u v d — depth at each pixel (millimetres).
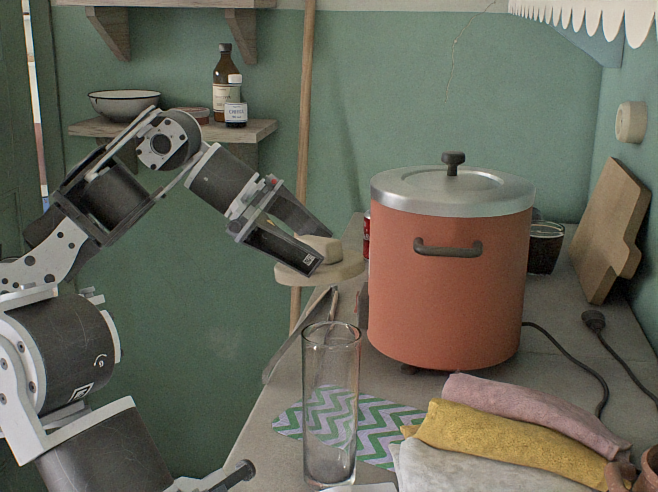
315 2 1689
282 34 1744
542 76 1680
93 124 1700
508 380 1006
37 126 4282
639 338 1136
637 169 1289
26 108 1837
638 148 1291
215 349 2013
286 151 1823
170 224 1928
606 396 956
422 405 941
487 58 1688
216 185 777
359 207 1835
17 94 1793
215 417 2075
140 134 756
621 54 1454
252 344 1991
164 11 1771
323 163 1817
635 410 935
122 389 2096
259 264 1921
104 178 760
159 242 1947
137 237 1953
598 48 1458
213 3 1550
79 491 373
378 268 1005
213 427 2085
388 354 1016
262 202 847
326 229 853
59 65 1851
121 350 419
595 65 1656
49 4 1804
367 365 1042
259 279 1933
